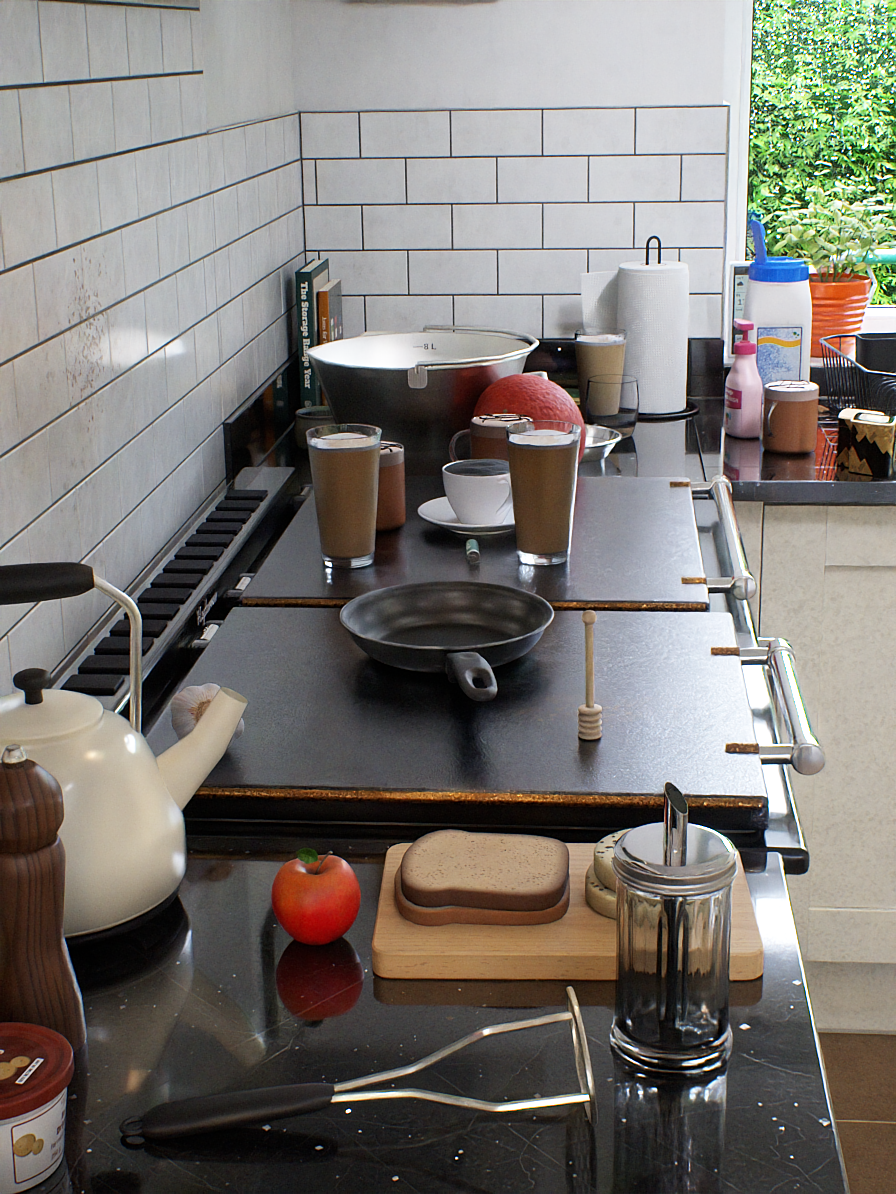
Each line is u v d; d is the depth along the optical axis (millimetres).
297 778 1426
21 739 1205
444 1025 1126
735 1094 1047
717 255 3012
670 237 3011
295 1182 974
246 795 1410
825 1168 977
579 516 2195
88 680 1614
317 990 1171
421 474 2518
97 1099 1054
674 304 2882
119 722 1266
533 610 1743
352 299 3091
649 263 2926
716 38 2921
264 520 2198
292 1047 1105
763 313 2821
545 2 2929
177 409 2185
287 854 1368
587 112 2964
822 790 2652
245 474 2397
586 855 1312
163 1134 1007
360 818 1411
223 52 2467
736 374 2742
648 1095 1048
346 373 2473
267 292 2747
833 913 2700
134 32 1973
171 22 2137
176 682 1749
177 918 1271
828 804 2658
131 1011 1149
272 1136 1015
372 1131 1018
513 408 2379
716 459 2624
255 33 2684
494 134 2988
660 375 2909
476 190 3017
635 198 2997
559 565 1991
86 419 1808
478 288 3065
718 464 2594
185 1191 968
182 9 2197
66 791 1194
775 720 1627
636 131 2966
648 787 1397
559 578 1943
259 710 1573
